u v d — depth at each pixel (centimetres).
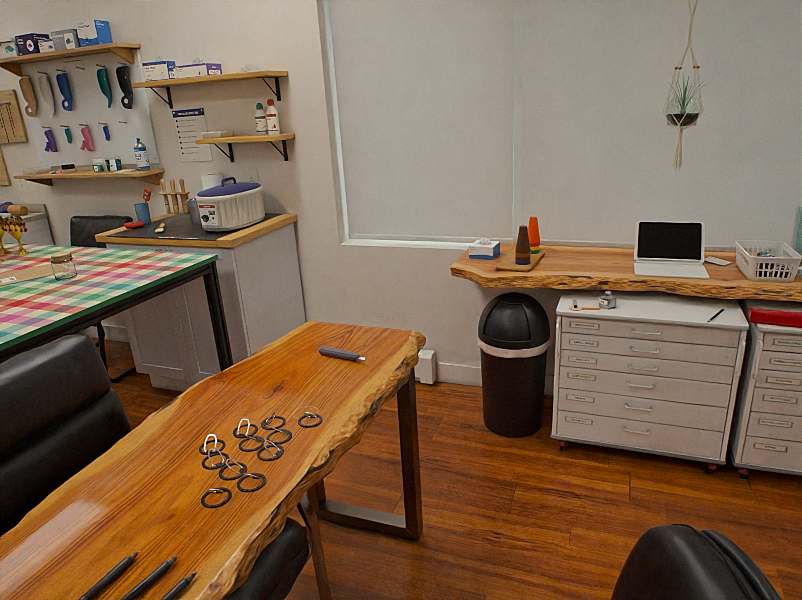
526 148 260.4
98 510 107.5
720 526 196.0
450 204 282.5
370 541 199.8
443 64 260.7
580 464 233.8
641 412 221.6
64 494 112.6
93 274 227.0
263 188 307.9
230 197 265.3
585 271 234.8
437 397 292.8
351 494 224.4
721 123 229.7
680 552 73.3
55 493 113.0
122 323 384.5
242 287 268.4
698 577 68.8
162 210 338.2
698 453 218.7
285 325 306.4
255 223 287.0
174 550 96.6
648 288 221.9
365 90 277.9
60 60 325.2
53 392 128.9
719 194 238.8
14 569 94.1
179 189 328.4
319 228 304.0
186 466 119.5
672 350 209.0
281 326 302.7
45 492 125.8
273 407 141.0
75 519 105.4
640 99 237.2
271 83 285.1
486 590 177.0
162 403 303.0
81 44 301.2
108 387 143.9
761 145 227.3
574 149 253.2
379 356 165.4
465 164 273.0
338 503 212.3
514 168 271.8
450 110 266.7
